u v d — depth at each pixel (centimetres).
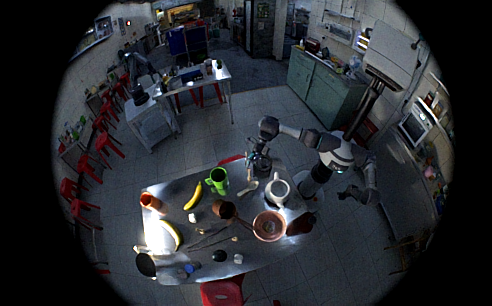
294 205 72.2
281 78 292.3
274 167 85.6
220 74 151.5
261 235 61.2
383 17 70.9
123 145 184.0
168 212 67.2
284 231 59.1
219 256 49.5
